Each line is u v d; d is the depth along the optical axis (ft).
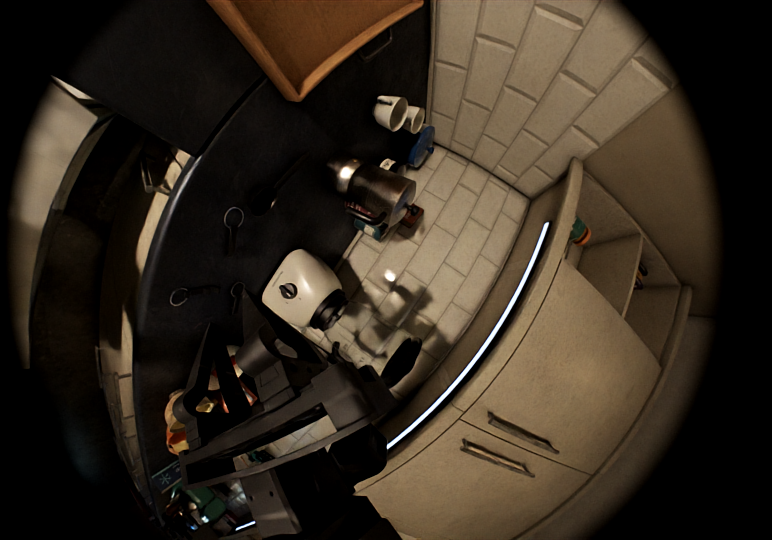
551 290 0.976
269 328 0.262
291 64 0.496
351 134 1.161
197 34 0.202
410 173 2.380
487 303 1.889
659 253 0.646
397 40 0.774
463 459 0.910
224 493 2.392
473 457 0.894
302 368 0.248
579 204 1.296
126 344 0.685
